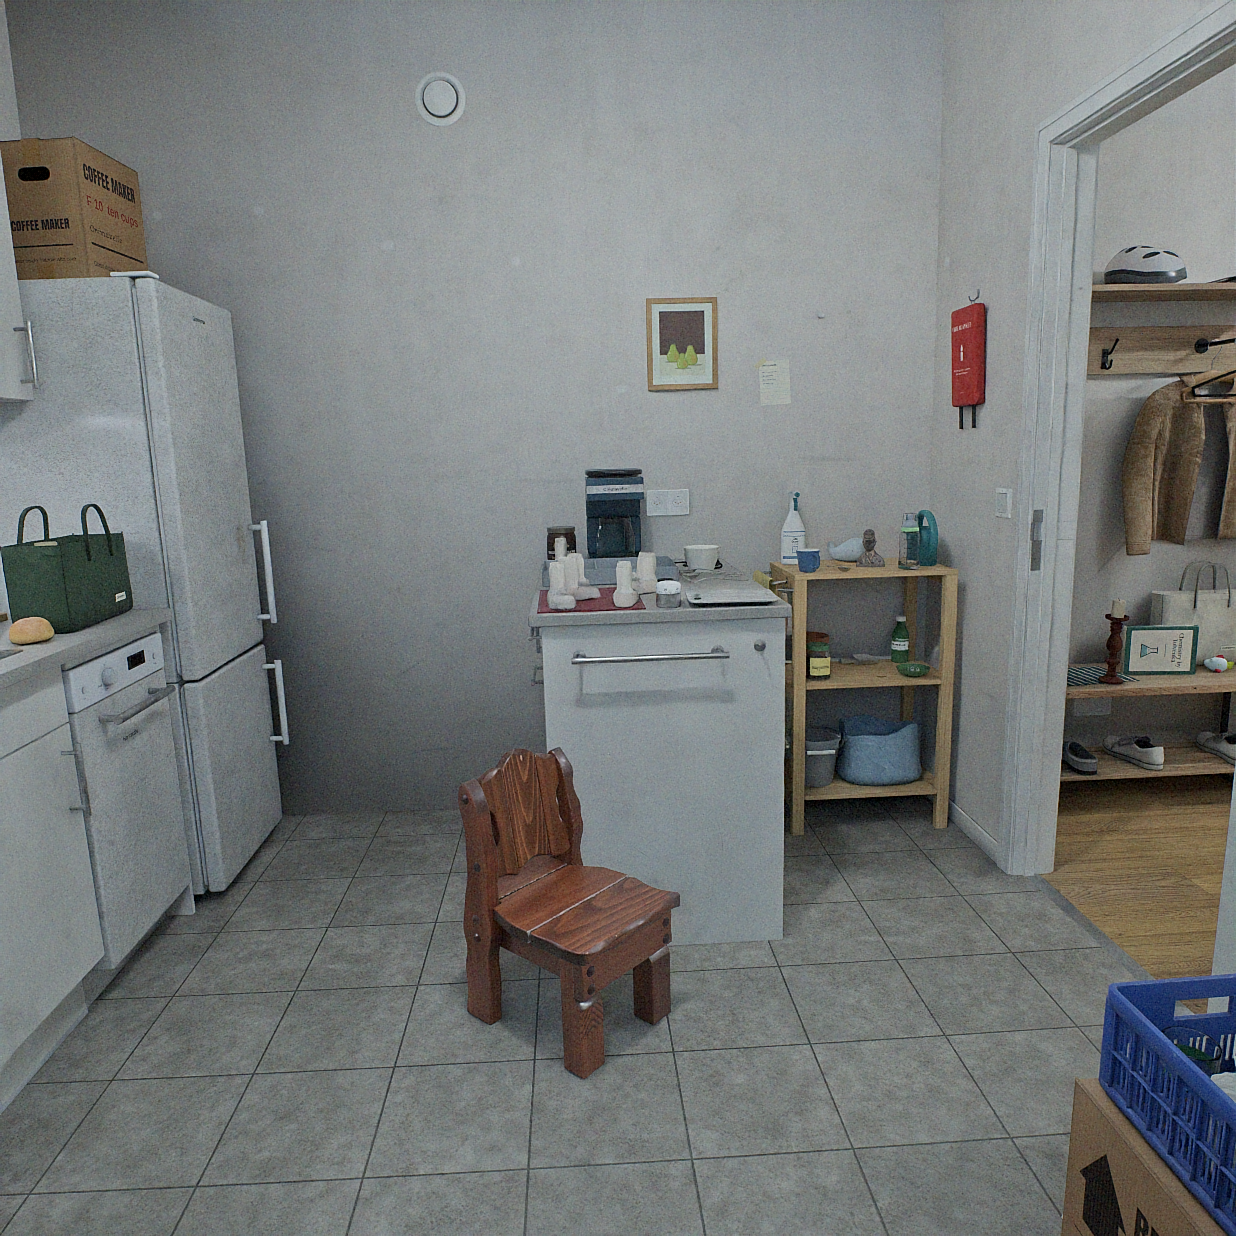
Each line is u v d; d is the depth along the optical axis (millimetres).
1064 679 2531
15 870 1757
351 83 2818
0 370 2155
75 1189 1578
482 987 2008
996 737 2708
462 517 3088
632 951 1896
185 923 2505
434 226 2909
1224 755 3108
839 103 2893
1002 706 2662
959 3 2745
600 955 1815
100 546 2205
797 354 3036
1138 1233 1165
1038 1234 1431
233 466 2791
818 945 2302
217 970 2266
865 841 2901
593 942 1797
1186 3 1751
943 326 2973
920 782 3020
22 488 2362
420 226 2907
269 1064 1904
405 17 2789
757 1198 1523
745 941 2330
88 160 2347
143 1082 1855
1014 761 2577
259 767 2919
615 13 2814
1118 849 2780
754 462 3097
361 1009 2089
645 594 2384
